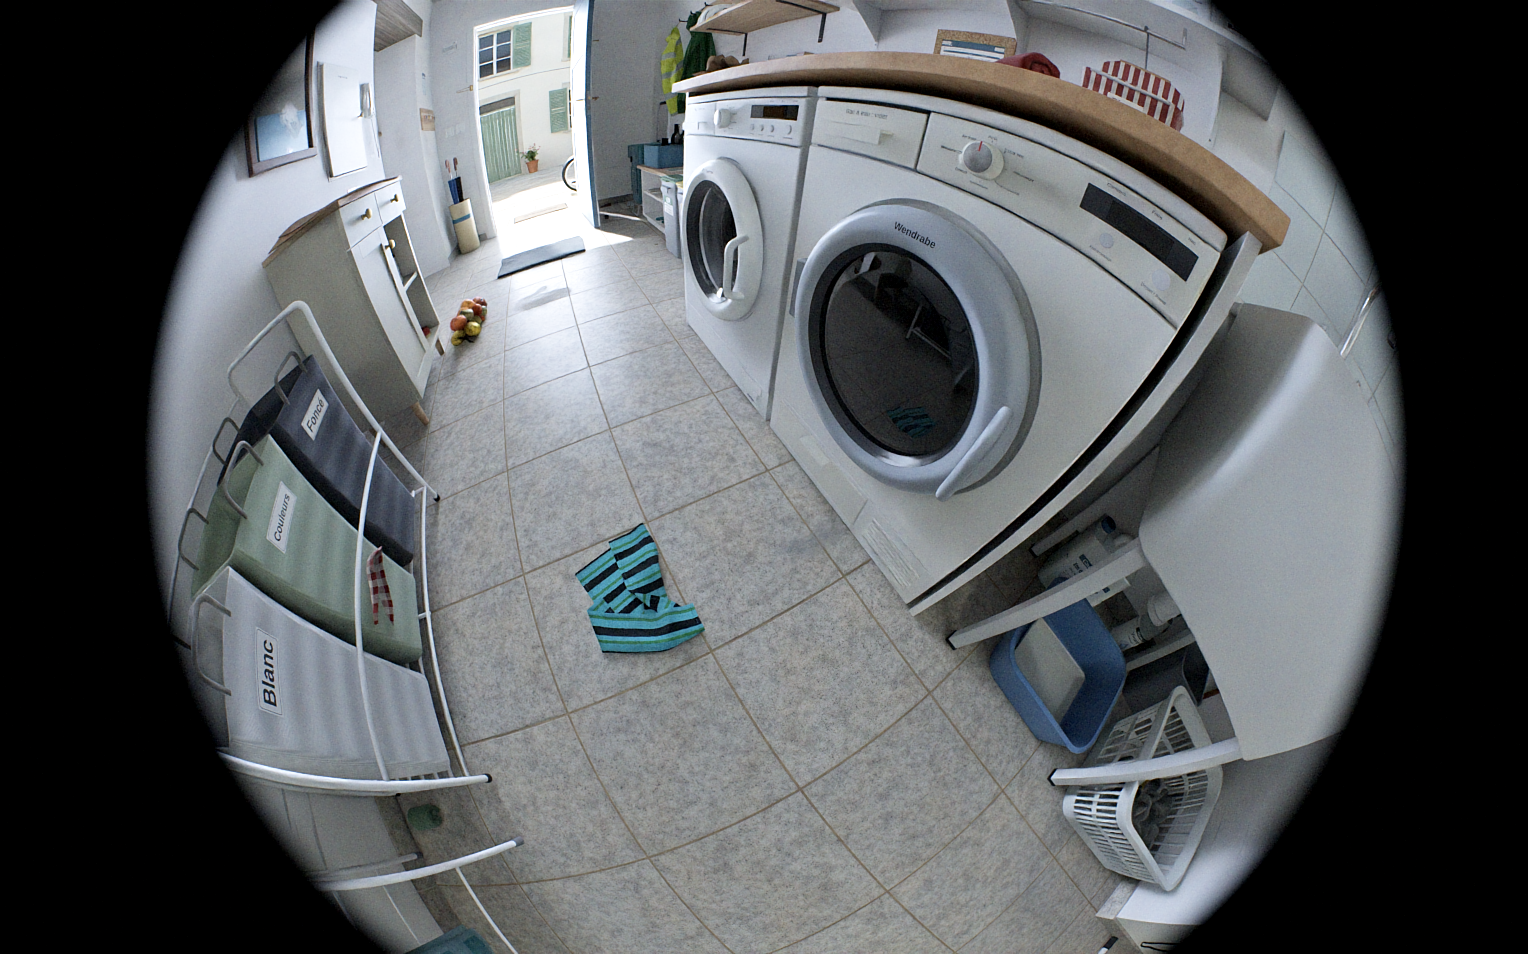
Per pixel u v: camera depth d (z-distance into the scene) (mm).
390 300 623
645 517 822
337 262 349
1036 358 337
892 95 297
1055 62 303
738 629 687
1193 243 122
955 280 340
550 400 1022
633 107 2034
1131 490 647
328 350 313
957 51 467
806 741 554
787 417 909
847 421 650
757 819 443
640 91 1932
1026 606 484
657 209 2256
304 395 252
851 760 531
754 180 626
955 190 318
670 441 971
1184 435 310
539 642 596
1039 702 490
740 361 1037
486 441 892
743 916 288
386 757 184
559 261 1745
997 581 800
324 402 316
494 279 1610
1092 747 486
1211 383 276
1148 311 195
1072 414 312
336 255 335
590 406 1022
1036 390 352
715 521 838
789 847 406
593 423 982
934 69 210
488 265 1769
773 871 368
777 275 706
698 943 225
